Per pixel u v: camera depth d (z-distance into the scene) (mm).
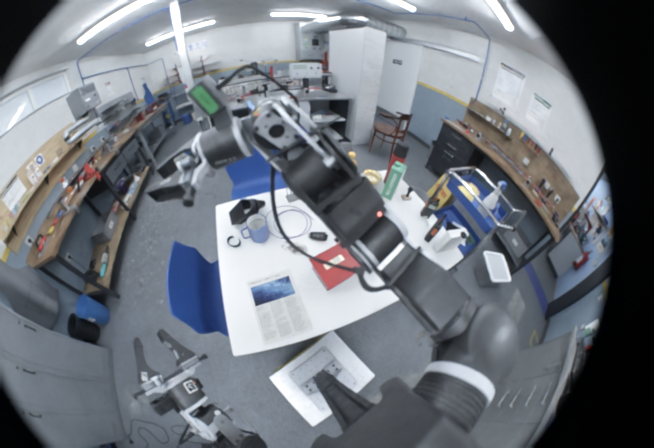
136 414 635
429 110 2284
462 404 58
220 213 852
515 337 69
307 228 773
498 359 67
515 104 630
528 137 656
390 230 220
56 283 748
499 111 951
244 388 925
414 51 1746
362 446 78
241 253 715
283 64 3935
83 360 569
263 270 668
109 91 1522
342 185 202
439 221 609
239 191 1356
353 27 1897
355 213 205
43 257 535
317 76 2086
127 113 2216
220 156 197
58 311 612
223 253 718
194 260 822
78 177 919
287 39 3280
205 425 158
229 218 829
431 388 97
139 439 471
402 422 78
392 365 942
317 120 2286
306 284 628
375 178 952
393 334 1080
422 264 189
